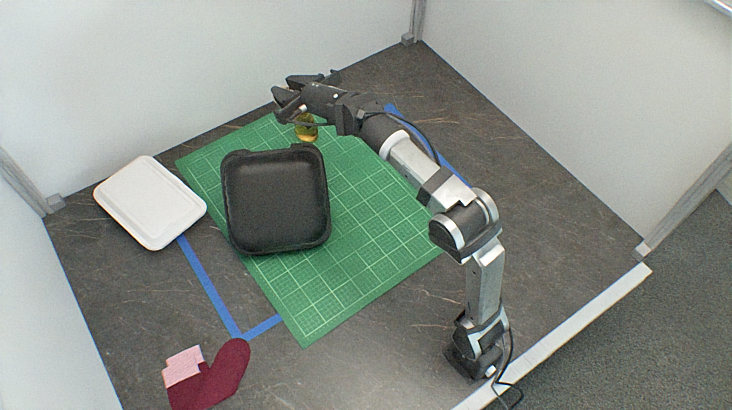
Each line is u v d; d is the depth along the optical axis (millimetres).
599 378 1876
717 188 2316
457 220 800
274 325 1137
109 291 1173
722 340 1960
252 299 1169
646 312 2016
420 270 1215
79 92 1136
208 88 1333
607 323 1989
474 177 1364
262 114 1471
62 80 1095
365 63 1591
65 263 1209
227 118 1444
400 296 1179
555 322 1151
